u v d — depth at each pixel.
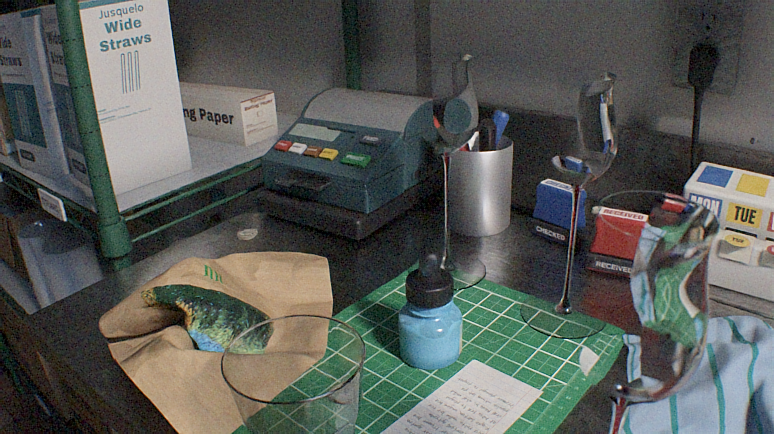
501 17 0.753
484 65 0.796
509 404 0.408
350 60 0.893
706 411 0.365
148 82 0.709
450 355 0.446
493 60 0.785
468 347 0.472
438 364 0.445
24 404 1.676
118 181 0.714
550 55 0.731
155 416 0.412
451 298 0.438
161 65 0.716
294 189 0.703
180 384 0.386
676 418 0.374
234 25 1.088
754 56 0.575
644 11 0.635
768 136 0.595
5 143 0.917
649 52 0.650
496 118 0.647
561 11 0.699
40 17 0.713
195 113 0.915
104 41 0.650
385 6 0.861
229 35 1.108
